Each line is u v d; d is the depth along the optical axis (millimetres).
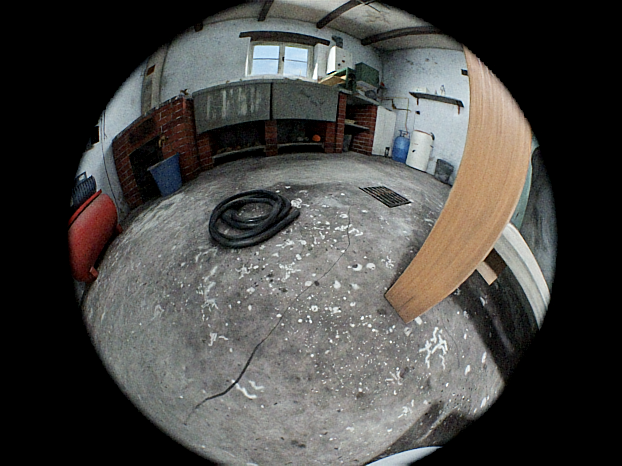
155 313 137
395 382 104
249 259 276
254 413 71
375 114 1311
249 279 240
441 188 956
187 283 211
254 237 301
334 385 116
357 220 397
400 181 809
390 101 1510
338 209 439
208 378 95
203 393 71
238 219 357
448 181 1330
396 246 318
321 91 926
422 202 572
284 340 166
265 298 215
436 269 120
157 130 388
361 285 239
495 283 179
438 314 175
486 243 59
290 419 72
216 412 52
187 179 815
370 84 1258
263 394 99
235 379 108
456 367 80
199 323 160
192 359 108
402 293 177
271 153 1252
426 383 85
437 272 119
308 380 122
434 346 131
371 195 560
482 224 62
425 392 72
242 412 67
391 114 1388
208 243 304
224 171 896
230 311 189
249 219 355
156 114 286
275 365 136
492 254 65
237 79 795
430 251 126
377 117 1378
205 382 87
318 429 59
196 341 134
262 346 155
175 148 598
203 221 378
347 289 233
